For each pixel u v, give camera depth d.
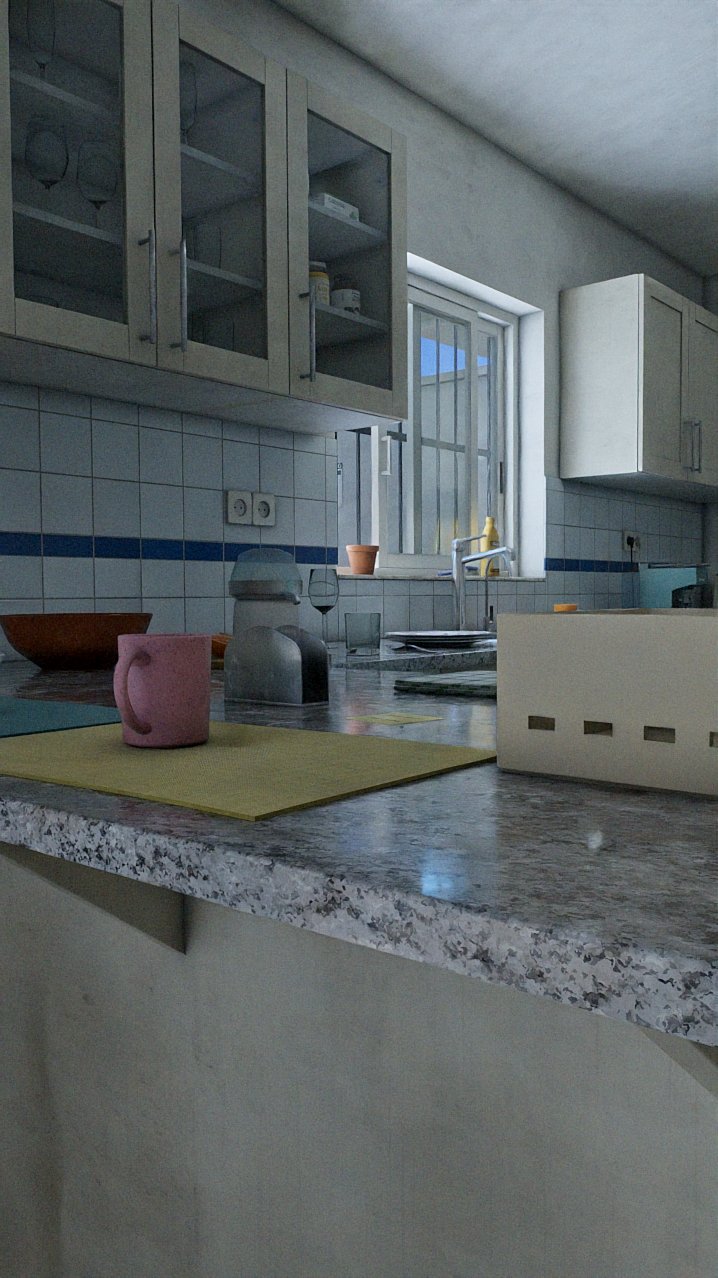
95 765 0.771
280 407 2.350
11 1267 1.416
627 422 3.664
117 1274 1.250
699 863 0.492
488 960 0.420
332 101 2.295
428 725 1.016
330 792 0.660
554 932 0.400
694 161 3.597
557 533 3.838
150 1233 1.202
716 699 0.635
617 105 3.180
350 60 2.856
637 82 3.037
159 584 2.360
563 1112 0.830
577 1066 0.820
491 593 3.485
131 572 2.296
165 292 1.936
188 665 0.850
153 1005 1.181
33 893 1.341
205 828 0.573
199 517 2.450
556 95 3.113
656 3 2.631
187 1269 1.159
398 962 0.938
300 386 2.235
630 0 2.617
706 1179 0.753
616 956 0.382
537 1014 0.842
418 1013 0.924
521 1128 0.857
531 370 3.777
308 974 1.014
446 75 2.989
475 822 0.584
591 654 0.692
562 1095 0.830
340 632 2.868
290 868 0.495
